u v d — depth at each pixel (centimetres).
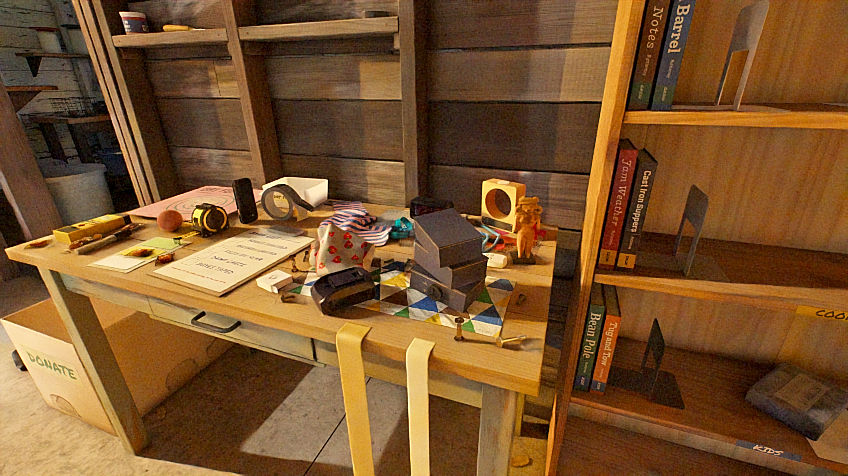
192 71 142.7
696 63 80.6
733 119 59.2
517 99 106.1
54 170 239.5
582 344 87.0
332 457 121.5
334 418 135.3
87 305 104.0
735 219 88.8
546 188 112.6
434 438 127.5
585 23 94.1
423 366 56.4
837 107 66.9
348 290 66.3
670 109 63.9
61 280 97.7
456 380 62.2
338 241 80.4
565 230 116.1
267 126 134.8
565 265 119.7
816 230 84.1
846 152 77.4
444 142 118.5
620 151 69.0
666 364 99.4
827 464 74.4
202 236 97.5
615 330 82.5
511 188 94.4
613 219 73.9
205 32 122.8
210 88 142.7
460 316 64.7
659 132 87.6
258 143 132.2
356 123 126.7
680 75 82.3
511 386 52.8
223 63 136.3
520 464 118.2
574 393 90.6
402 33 101.1
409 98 107.2
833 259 81.2
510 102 109.6
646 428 118.7
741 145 83.1
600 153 76.3
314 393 146.1
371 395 144.9
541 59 100.3
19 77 316.7
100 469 118.5
